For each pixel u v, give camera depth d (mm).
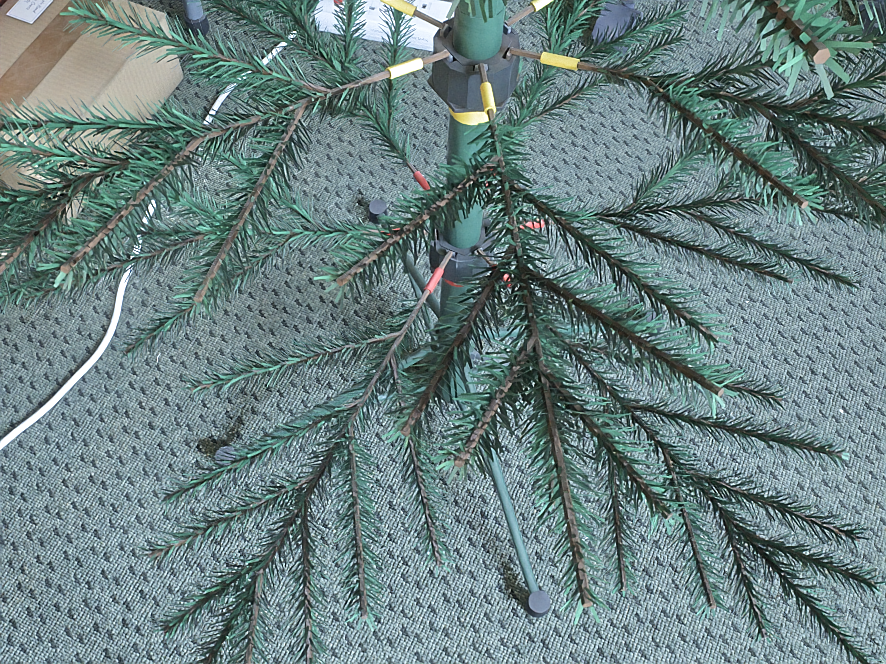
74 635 952
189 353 1108
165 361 1102
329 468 681
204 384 667
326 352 712
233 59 546
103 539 1000
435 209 495
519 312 471
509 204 517
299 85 557
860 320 1156
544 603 958
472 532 1016
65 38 1179
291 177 1234
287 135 538
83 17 524
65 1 1211
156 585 979
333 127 1276
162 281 1154
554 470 423
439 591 985
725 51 1365
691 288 1171
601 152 1269
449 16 271
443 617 972
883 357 1132
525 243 500
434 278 772
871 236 1217
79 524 1007
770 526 1028
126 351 720
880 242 1213
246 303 1142
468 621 971
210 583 982
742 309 1159
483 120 659
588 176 1249
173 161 502
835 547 1019
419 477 680
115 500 1021
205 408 1075
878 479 1058
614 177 1249
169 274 1159
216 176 1231
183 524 1011
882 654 966
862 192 513
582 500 1037
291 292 1151
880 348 1138
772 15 231
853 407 1100
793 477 1056
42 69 1153
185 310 740
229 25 1361
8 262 462
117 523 1009
